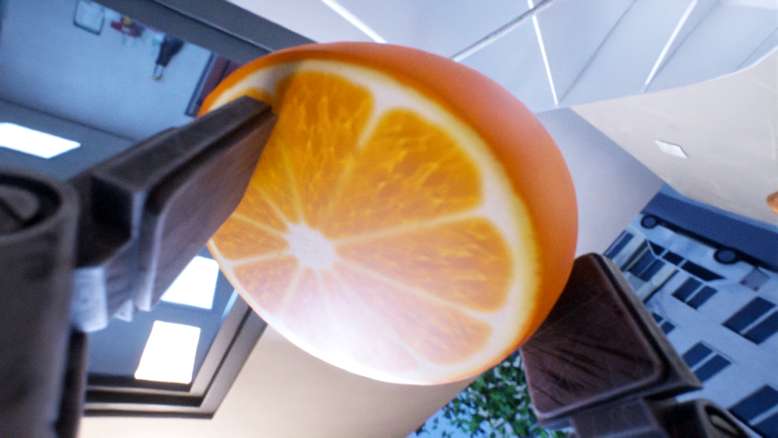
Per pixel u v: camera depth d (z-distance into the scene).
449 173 0.052
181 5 0.515
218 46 0.589
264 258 0.088
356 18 0.135
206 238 0.063
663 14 0.235
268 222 0.080
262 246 0.086
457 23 0.185
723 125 0.396
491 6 0.196
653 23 0.239
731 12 0.218
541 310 0.055
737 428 0.051
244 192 0.076
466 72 0.056
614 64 0.253
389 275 0.067
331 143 0.061
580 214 1.025
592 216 1.047
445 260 0.059
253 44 0.627
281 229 0.079
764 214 0.698
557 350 0.073
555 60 0.202
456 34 0.191
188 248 0.053
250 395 1.071
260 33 0.571
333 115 0.058
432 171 0.053
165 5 0.531
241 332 0.934
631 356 0.057
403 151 0.054
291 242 0.079
